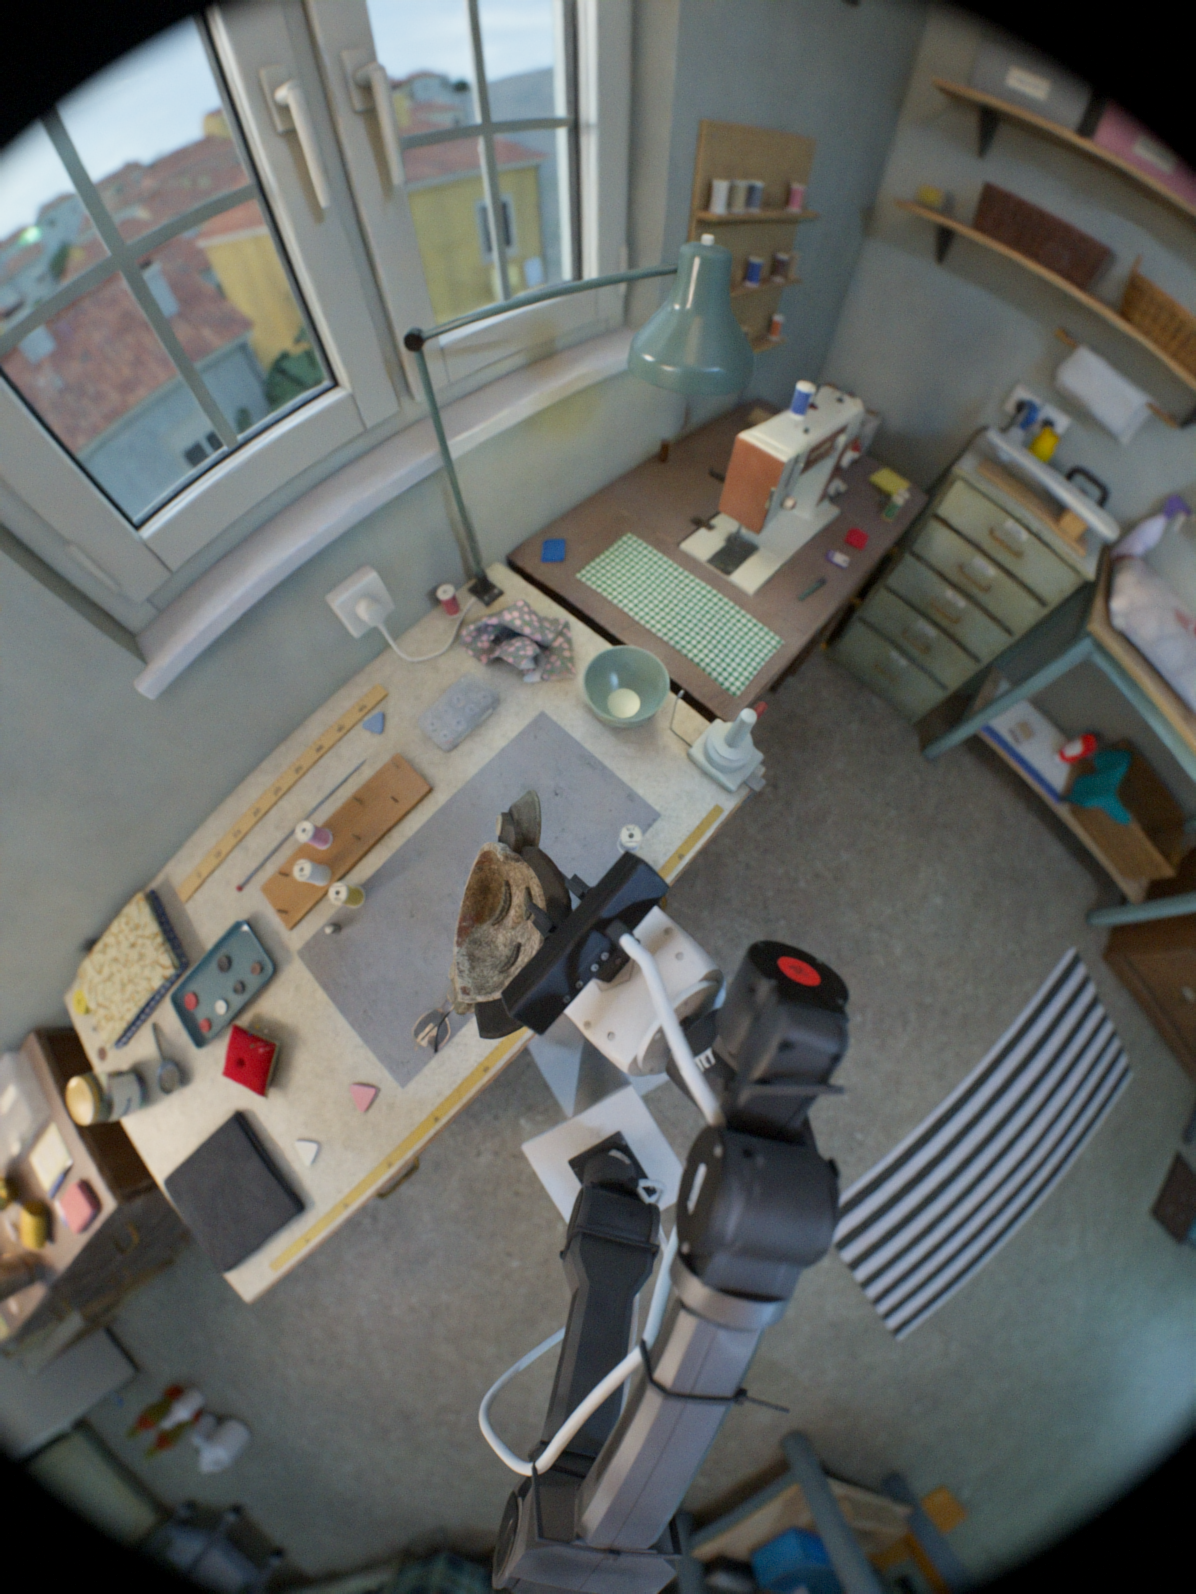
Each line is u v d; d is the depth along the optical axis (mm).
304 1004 581
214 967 591
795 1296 983
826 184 521
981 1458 604
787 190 493
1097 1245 890
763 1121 190
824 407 641
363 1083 550
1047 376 684
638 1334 964
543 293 342
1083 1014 1193
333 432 476
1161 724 747
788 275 668
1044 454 761
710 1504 690
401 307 407
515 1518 106
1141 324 371
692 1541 551
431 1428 824
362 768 691
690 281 313
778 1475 723
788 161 432
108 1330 797
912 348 893
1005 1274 922
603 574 800
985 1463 587
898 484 890
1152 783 1058
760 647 749
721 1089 202
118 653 403
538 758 691
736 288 626
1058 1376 695
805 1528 509
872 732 1538
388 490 536
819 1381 865
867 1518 453
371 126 206
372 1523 613
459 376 539
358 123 196
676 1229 168
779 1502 573
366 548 595
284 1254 463
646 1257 330
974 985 1258
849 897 1362
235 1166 486
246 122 143
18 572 259
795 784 1480
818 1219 141
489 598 779
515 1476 758
